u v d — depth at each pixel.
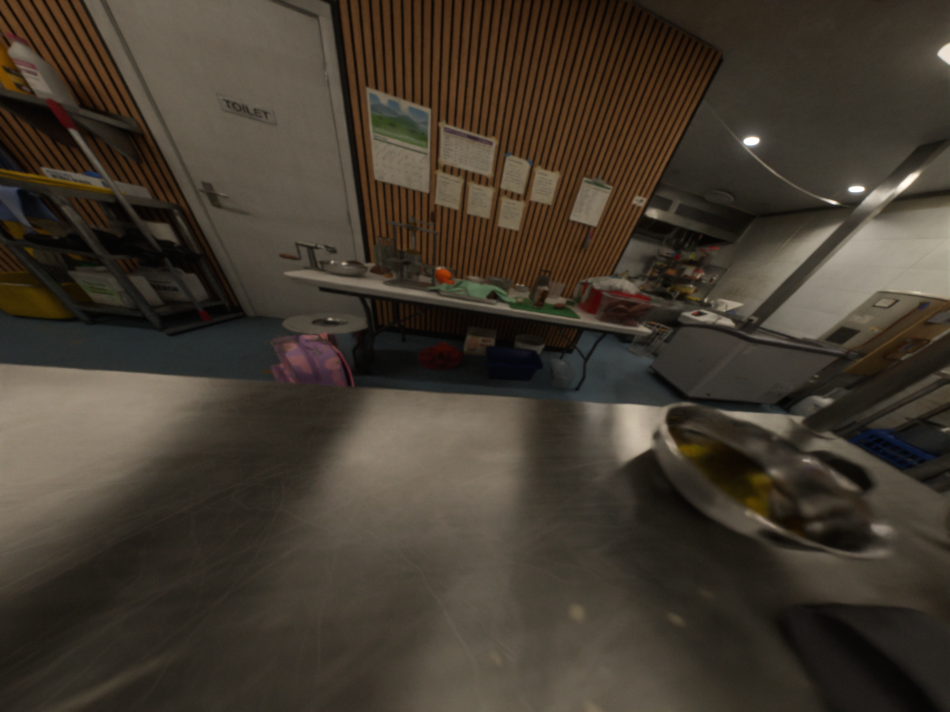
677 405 0.209
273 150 1.211
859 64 1.098
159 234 1.287
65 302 1.187
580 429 0.217
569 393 1.648
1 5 0.881
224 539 0.101
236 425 0.150
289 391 0.187
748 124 1.619
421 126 1.214
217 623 0.081
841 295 2.294
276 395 0.180
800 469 0.177
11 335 1.094
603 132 1.319
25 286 1.112
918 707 0.095
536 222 1.570
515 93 1.190
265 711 0.069
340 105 1.131
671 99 1.271
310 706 0.071
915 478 0.702
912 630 0.110
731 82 1.334
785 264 2.797
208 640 0.078
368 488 0.132
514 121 1.247
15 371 0.154
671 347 2.088
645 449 0.210
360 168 1.293
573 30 1.085
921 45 0.977
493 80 1.153
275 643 0.080
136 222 1.141
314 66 1.058
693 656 0.097
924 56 1.012
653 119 1.317
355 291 0.990
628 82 1.206
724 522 0.136
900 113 1.295
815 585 0.133
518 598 0.103
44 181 0.968
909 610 0.122
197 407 0.157
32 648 0.070
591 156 1.388
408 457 0.154
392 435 0.168
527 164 1.368
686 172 2.477
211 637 0.078
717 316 2.610
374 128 1.198
